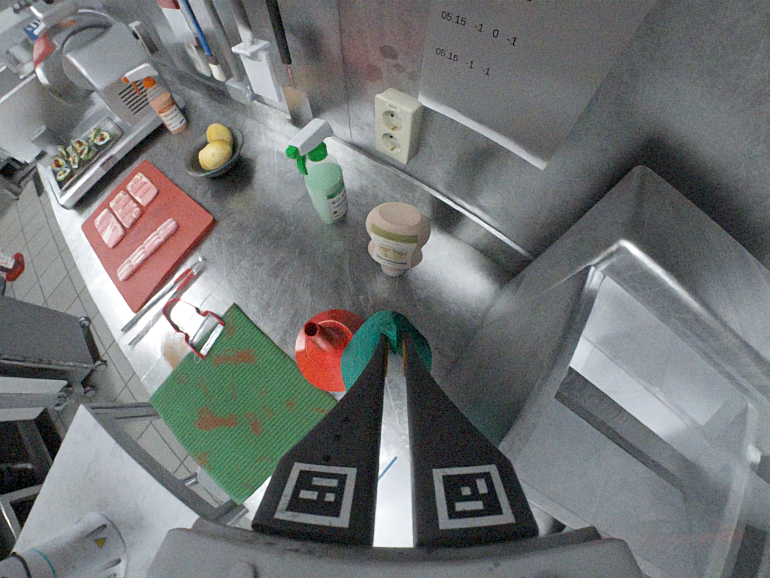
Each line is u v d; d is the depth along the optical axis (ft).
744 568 0.421
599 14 0.500
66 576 0.744
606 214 0.699
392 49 1.043
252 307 1.715
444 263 1.824
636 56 0.525
